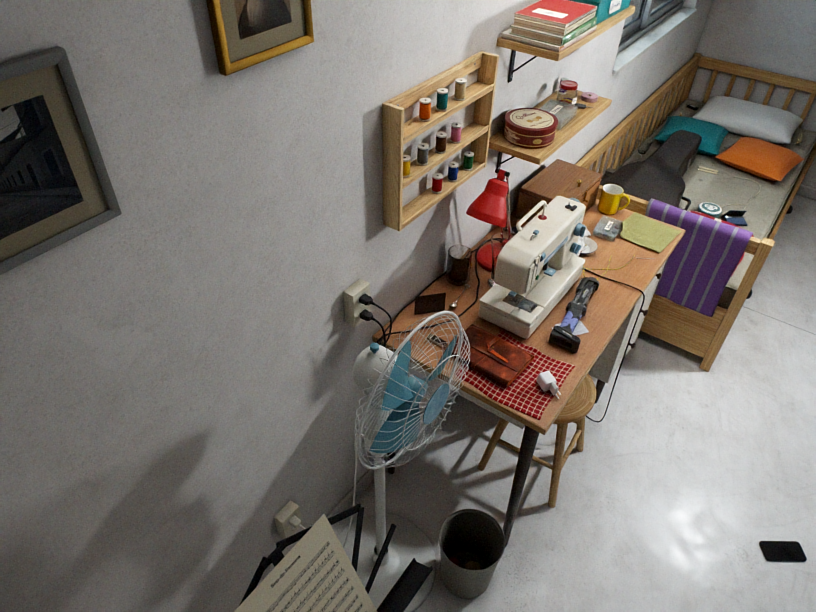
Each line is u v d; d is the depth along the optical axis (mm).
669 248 2294
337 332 1731
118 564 1367
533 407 1709
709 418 2651
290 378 1629
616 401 2709
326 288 1594
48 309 972
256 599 980
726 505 2340
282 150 1254
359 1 1259
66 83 837
